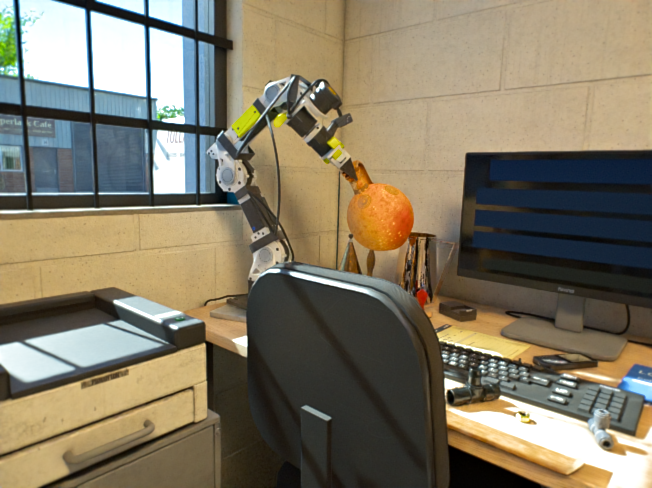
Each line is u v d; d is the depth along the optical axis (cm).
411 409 63.4
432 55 142.2
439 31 140.0
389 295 64.7
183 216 124.3
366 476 71.8
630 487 55.9
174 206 125.1
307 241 162.1
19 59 95.0
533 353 99.2
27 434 62.1
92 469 70.0
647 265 95.2
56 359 71.2
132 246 114.5
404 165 152.3
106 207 115.0
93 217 106.7
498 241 115.1
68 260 104.1
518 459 62.0
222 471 145.3
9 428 60.4
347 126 166.4
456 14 136.0
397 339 62.9
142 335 82.8
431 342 62.4
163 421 77.1
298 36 147.6
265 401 86.7
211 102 136.7
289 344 78.9
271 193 147.2
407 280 133.9
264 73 139.1
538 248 109.0
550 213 106.6
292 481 95.1
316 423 74.6
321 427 73.9
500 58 128.9
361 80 160.5
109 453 70.7
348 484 75.0
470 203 119.1
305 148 155.9
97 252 108.3
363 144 162.5
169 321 80.9
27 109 97.9
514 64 126.6
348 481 74.9
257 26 135.1
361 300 66.1
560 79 119.4
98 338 80.7
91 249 107.2
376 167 159.7
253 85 136.5
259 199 116.6
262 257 117.9
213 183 139.8
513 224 112.3
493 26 129.4
